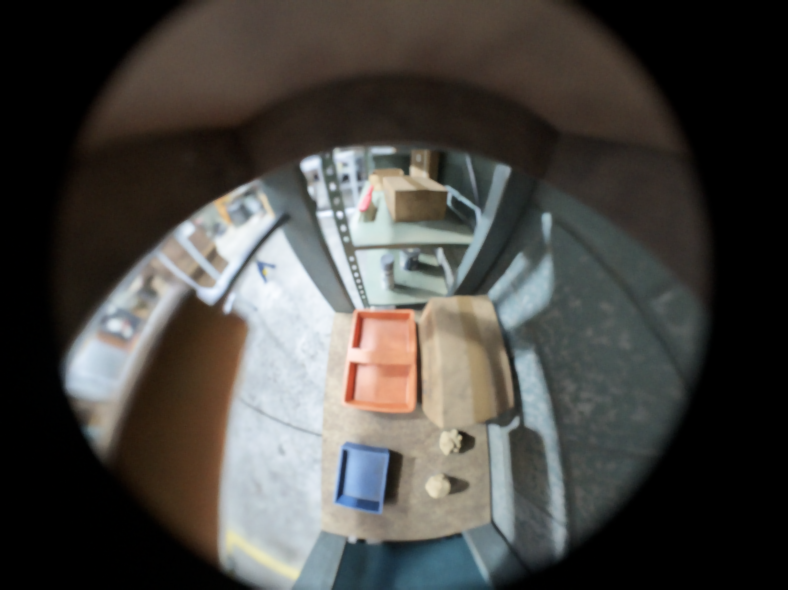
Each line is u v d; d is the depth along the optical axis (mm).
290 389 479
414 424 258
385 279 641
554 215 121
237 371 68
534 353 161
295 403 432
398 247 395
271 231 174
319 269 337
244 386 428
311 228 243
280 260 1174
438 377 221
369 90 64
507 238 247
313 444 298
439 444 198
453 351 243
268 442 249
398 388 341
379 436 238
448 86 53
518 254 233
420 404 300
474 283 390
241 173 96
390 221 470
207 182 56
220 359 53
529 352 176
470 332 263
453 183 502
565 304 108
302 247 279
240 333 82
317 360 602
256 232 1816
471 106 65
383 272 609
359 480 129
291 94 54
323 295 436
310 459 240
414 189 373
